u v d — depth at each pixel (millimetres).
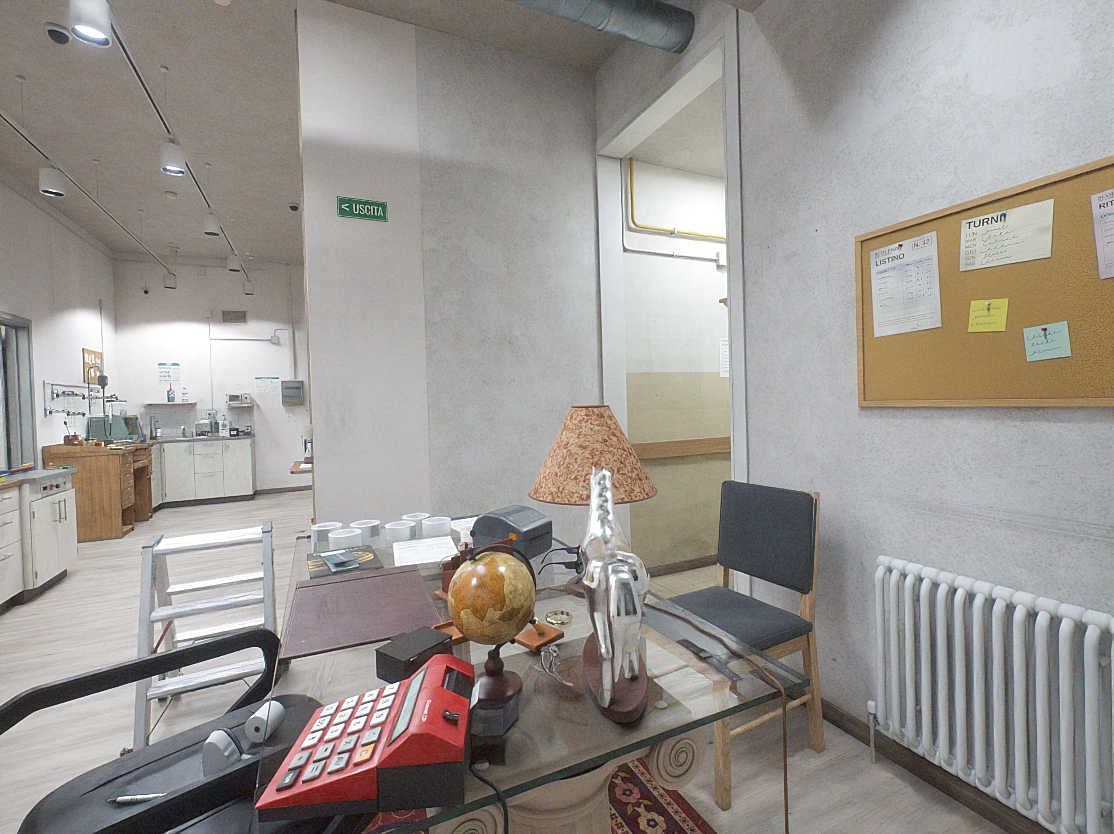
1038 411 1384
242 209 5601
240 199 5332
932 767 1647
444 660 828
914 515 1682
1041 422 1379
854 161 1827
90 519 5109
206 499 6950
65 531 3910
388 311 2890
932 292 1600
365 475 2841
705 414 3842
